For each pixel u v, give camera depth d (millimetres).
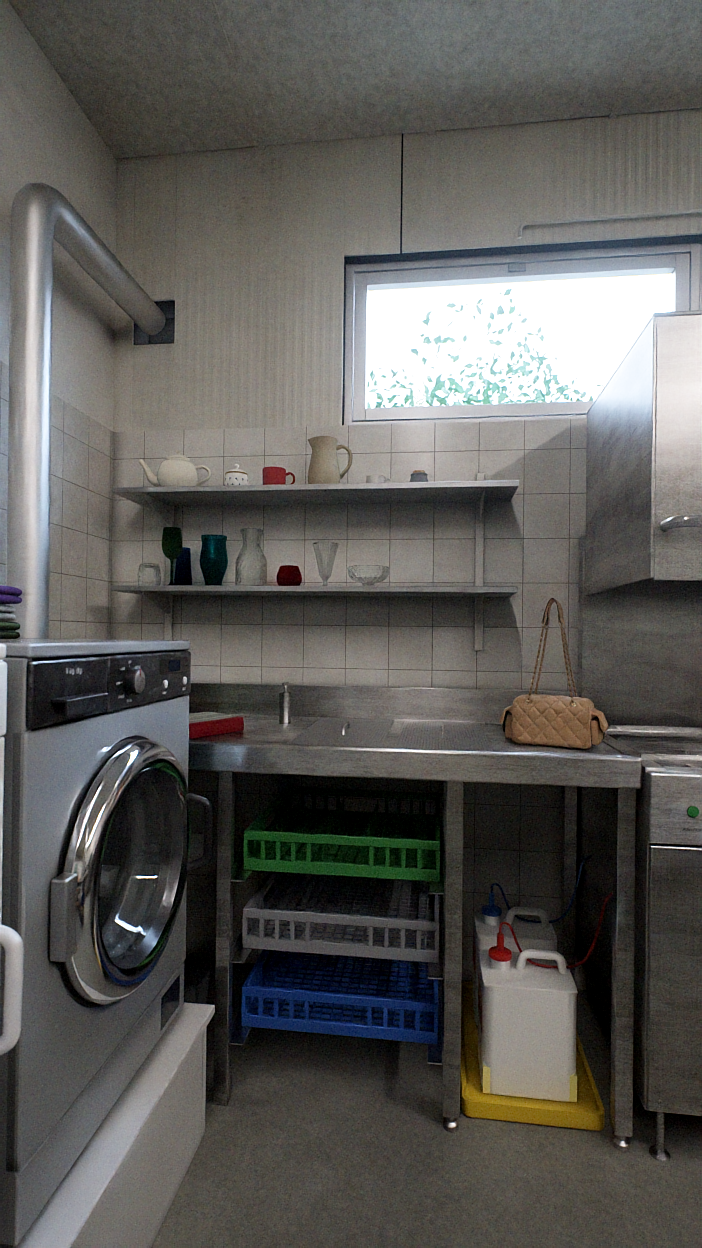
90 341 2229
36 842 927
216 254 2345
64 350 2076
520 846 2184
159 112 2171
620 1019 1480
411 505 2240
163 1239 1250
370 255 2282
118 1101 1200
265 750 1561
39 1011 939
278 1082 1692
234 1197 1345
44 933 949
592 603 2103
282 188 2315
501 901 2191
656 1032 1418
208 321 2347
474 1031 1868
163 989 1376
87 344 2210
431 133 2242
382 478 2137
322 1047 1837
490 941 1876
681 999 1411
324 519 2279
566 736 1673
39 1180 948
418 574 2235
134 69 2006
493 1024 1610
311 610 2283
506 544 2197
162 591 2134
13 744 904
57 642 986
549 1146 1491
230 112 2167
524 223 2180
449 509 2223
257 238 2325
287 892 2014
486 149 2223
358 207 2279
